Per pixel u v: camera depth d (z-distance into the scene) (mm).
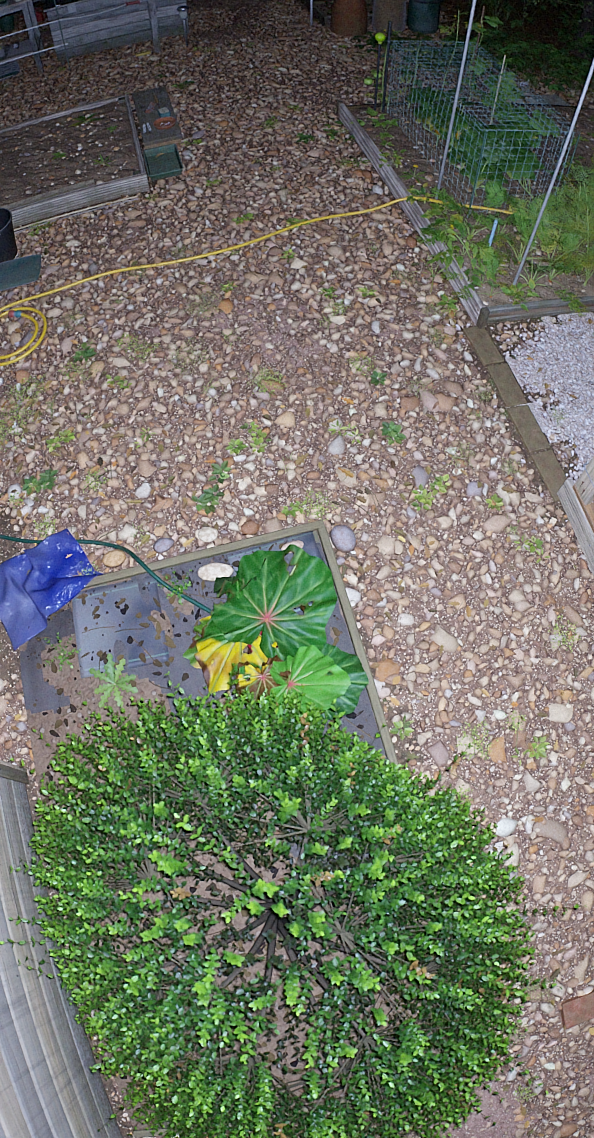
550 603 2239
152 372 2685
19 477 2491
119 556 2299
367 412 2562
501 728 2077
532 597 2254
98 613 2167
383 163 3050
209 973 991
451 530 2364
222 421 2573
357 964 1175
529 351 2684
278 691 1803
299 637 1893
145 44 4212
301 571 1958
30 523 2414
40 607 2163
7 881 1582
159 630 2137
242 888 1618
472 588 2276
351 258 2919
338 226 3042
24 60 4270
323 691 1737
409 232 3020
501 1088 1551
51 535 2341
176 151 3314
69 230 3120
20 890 1641
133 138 3301
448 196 2812
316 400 2601
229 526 2364
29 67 4202
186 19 4020
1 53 3882
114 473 2466
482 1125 1498
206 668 1960
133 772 1586
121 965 1160
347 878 1290
